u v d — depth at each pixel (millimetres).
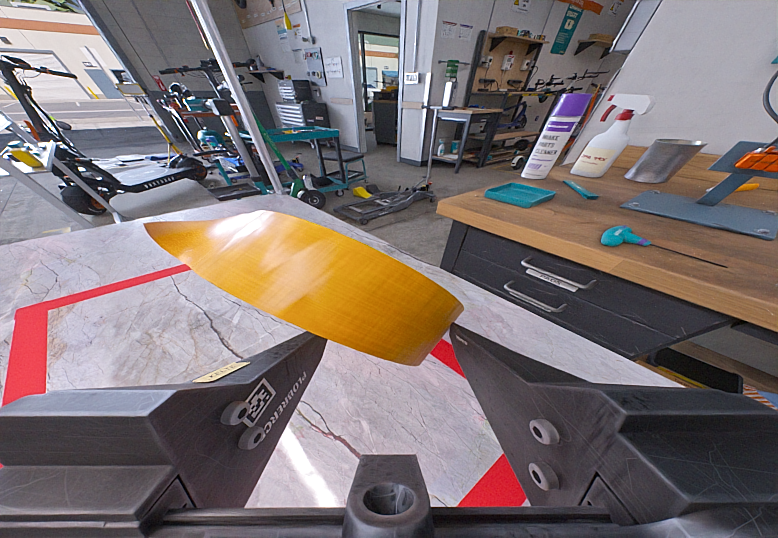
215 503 55
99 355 324
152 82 4467
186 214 680
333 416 266
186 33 4307
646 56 648
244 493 65
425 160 3695
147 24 4021
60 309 390
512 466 73
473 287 439
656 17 603
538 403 61
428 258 1727
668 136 705
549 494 59
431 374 306
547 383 62
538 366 74
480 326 368
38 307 393
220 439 56
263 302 79
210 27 494
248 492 67
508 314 388
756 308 307
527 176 703
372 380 299
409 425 259
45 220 2169
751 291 314
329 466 231
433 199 2530
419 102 3079
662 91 664
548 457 59
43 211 2322
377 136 5003
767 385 819
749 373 853
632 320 455
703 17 563
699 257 377
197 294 420
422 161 3671
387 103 4357
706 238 425
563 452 54
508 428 74
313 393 286
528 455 66
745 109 597
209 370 308
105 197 2224
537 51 3422
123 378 299
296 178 2093
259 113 5680
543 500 61
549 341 347
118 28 3895
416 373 307
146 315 381
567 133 597
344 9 3013
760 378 838
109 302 403
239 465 63
